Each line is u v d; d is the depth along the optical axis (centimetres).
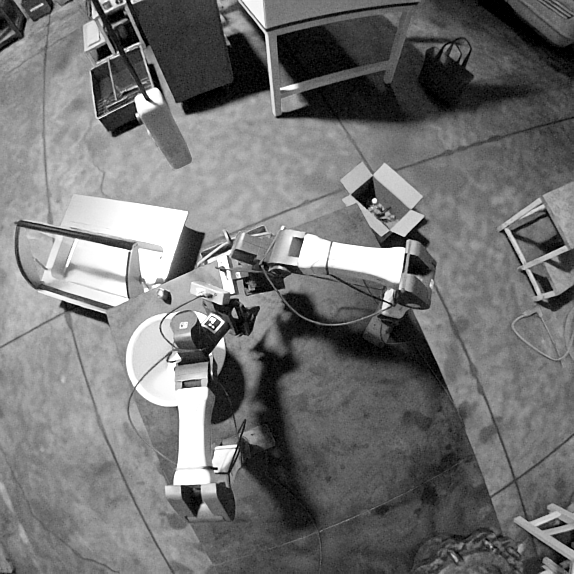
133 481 162.9
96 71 203.3
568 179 200.3
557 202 141.7
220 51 172.0
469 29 235.0
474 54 226.5
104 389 174.0
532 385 171.0
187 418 54.4
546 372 172.3
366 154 202.3
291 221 193.0
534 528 134.6
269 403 91.5
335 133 205.9
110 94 193.2
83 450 166.2
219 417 90.7
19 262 141.8
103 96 209.6
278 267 59.6
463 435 88.3
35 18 254.3
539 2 167.2
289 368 93.4
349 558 81.1
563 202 141.9
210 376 60.9
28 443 165.9
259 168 200.7
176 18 137.2
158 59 158.1
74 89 223.5
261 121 208.6
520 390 170.7
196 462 49.3
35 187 203.3
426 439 88.5
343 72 191.3
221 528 83.6
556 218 139.9
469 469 86.0
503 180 198.9
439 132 206.5
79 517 156.6
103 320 182.4
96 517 157.2
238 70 219.9
